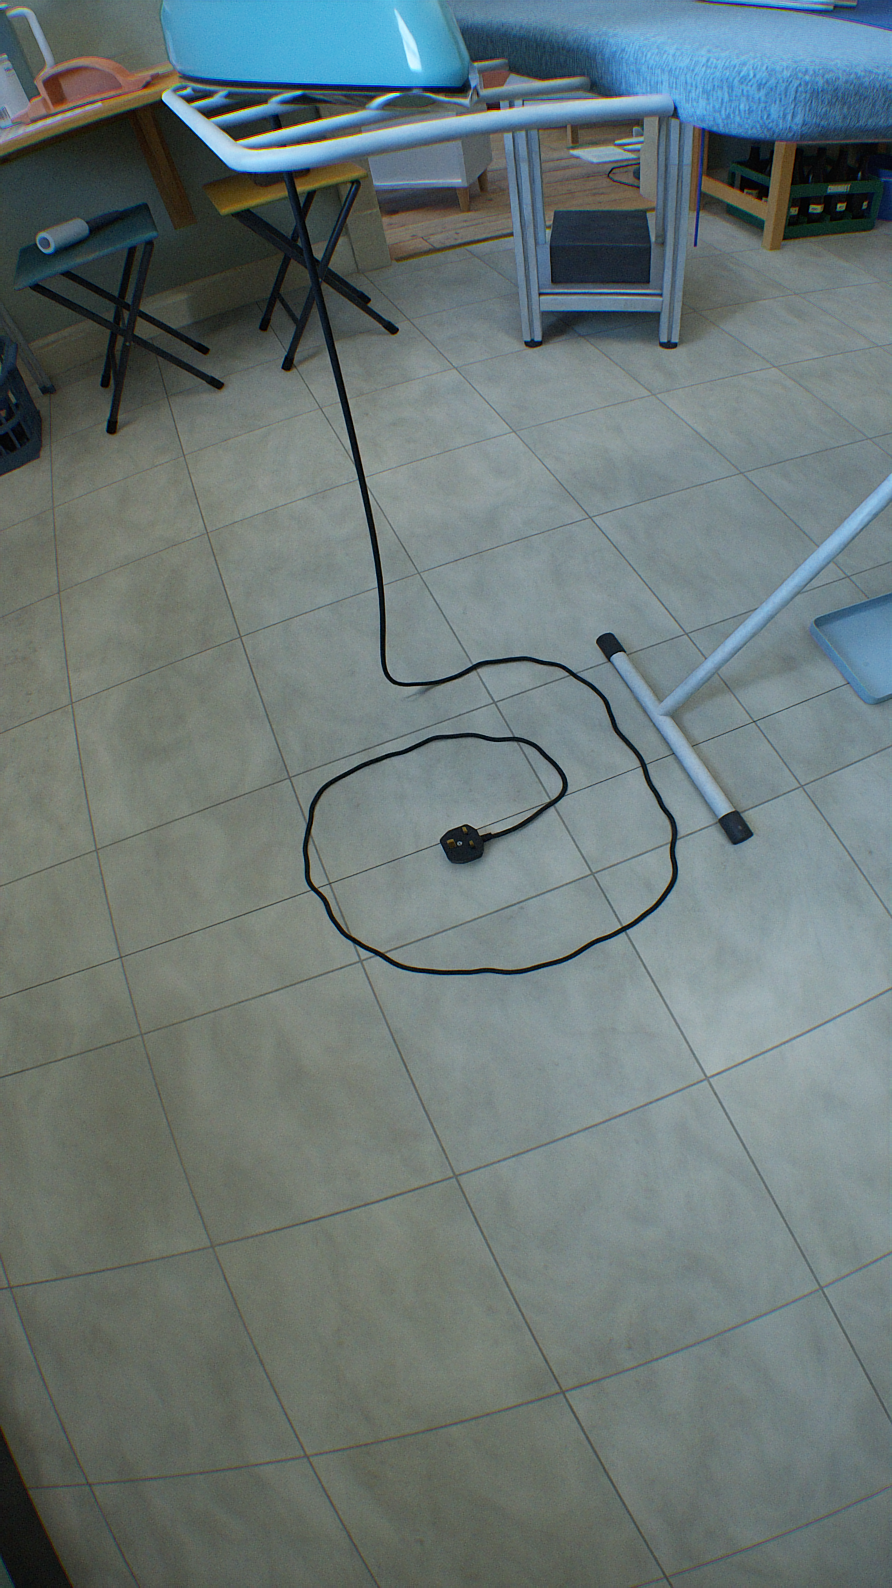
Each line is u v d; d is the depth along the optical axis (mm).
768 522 1192
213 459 1446
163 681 1159
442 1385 634
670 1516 521
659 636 1096
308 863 969
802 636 1069
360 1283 704
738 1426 571
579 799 979
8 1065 867
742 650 1068
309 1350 665
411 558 1229
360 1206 751
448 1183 757
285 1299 698
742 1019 814
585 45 182
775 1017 809
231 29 198
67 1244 741
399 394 1486
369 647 1143
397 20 152
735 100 153
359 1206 751
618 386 1426
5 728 1153
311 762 1052
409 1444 597
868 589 1101
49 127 880
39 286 1202
